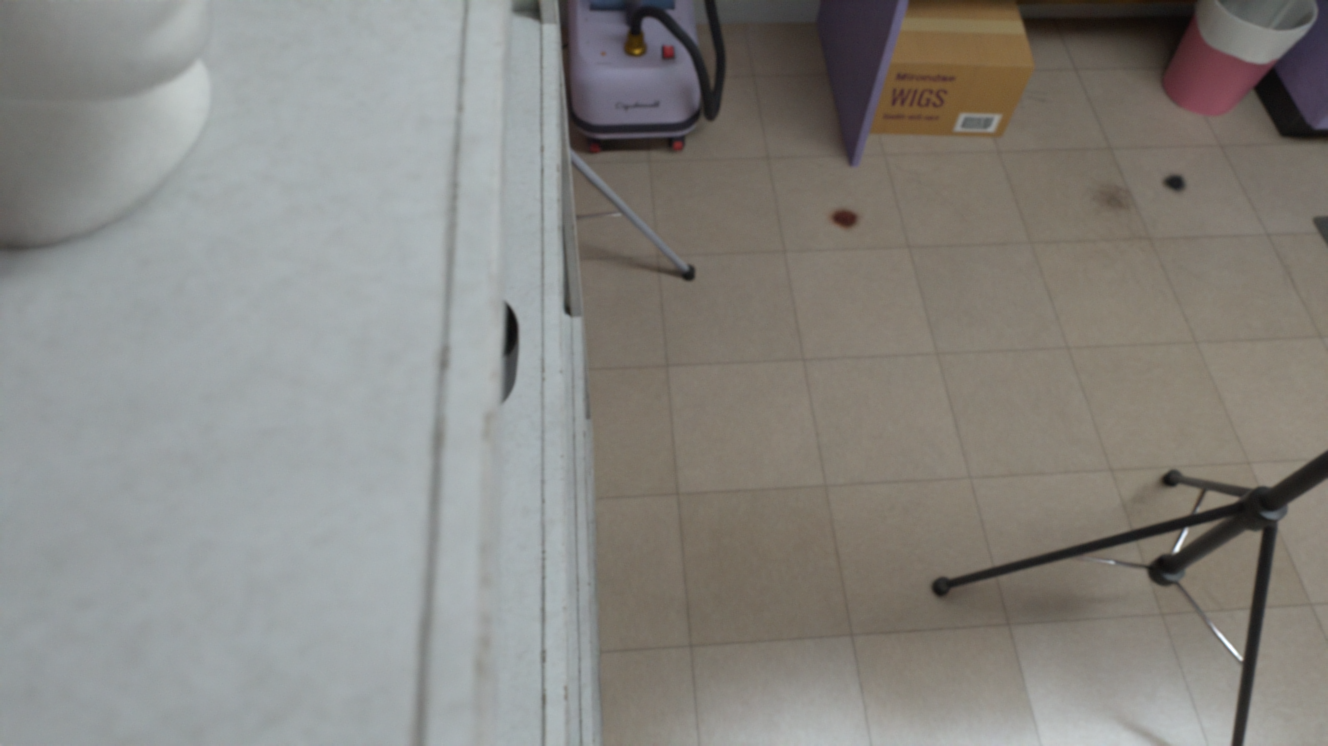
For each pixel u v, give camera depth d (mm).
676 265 2093
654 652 1699
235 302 320
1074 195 2330
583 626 1252
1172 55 2626
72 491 282
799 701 1665
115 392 300
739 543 1815
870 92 2149
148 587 267
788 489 1879
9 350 306
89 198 328
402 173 353
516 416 761
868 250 2211
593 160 2326
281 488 285
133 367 305
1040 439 1962
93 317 314
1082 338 2103
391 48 389
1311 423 2011
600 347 2038
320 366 308
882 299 2137
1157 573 1579
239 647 260
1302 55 2379
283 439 293
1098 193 2337
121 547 273
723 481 1882
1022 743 1643
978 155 2389
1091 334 2109
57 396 298
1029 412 1996
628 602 1745
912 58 2216
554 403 769
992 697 1682
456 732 251
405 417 299
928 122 2378
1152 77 2574
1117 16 2705
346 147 359
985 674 1703
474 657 261
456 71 384
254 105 369
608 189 1866
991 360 2061
